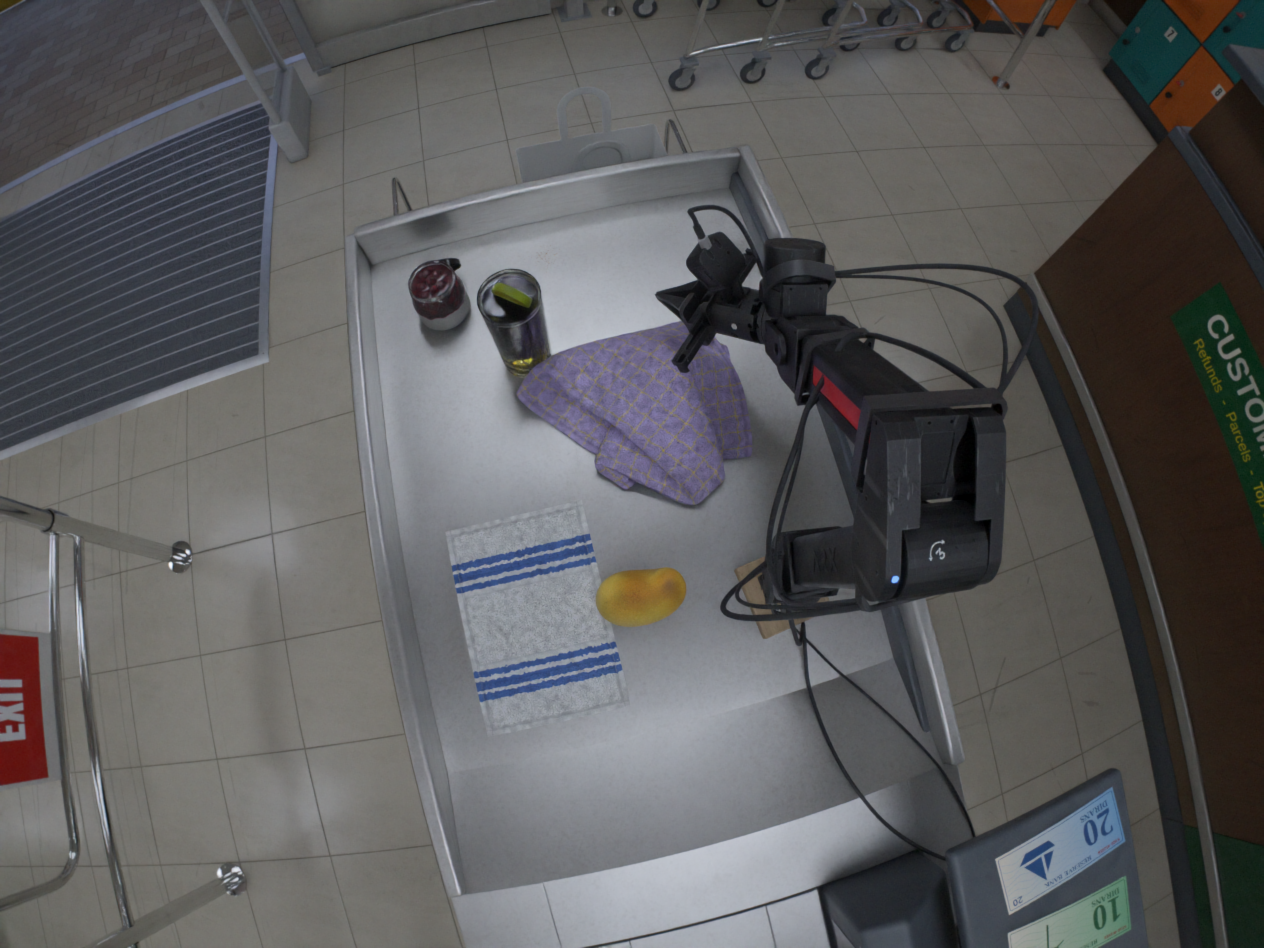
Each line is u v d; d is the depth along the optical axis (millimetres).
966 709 1444
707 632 731
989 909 425
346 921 1306
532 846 632
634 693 713
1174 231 1039
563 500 776
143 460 1651
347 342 1741
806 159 1917
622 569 753
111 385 1720
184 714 1448
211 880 1320
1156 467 1266
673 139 1938
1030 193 1906
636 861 615
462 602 739
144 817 1360
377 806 1397
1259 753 989
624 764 681
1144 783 1354
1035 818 447
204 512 1605
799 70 2052
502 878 612
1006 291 1782
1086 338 1426
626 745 693
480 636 728
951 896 588
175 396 1708
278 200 1906
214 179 1948
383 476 754
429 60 2087
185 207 1917
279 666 1491
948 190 1894
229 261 1835
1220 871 1081
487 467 788
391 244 845
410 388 819
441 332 841
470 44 2108
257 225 1872
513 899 601
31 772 854
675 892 603
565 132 1019
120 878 950
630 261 868
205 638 1507
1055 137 2001
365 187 1905
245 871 1333
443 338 838
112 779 1385
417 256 877
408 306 853
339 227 1860
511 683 713
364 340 784
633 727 702
